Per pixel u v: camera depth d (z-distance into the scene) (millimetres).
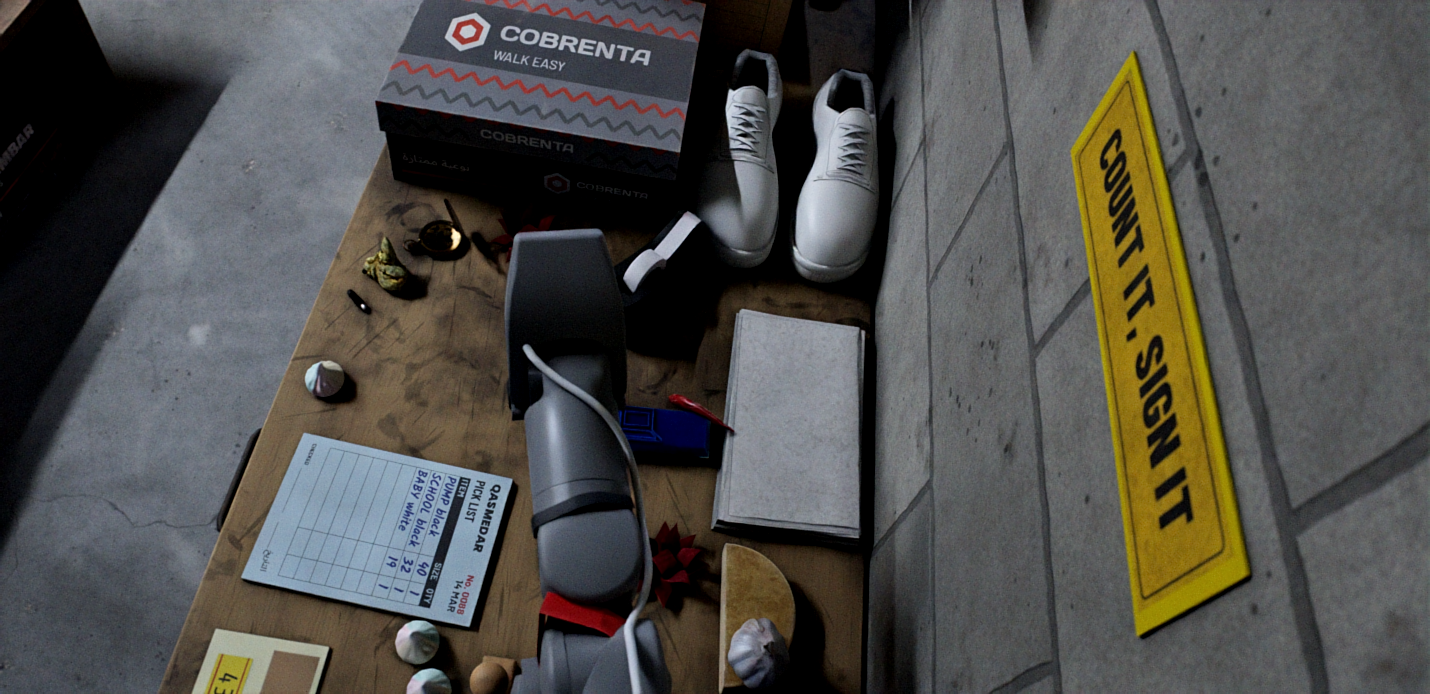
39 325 1717
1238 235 419
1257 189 409
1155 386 462
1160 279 476
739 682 824
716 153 1110
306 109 2170
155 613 1489
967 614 663
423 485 880
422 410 930
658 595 870
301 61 2251
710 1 1219
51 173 1854
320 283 1921
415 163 1058
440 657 801
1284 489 355
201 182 1989
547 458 605
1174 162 488
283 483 848
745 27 1252
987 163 807
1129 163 533
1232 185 430
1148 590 432
